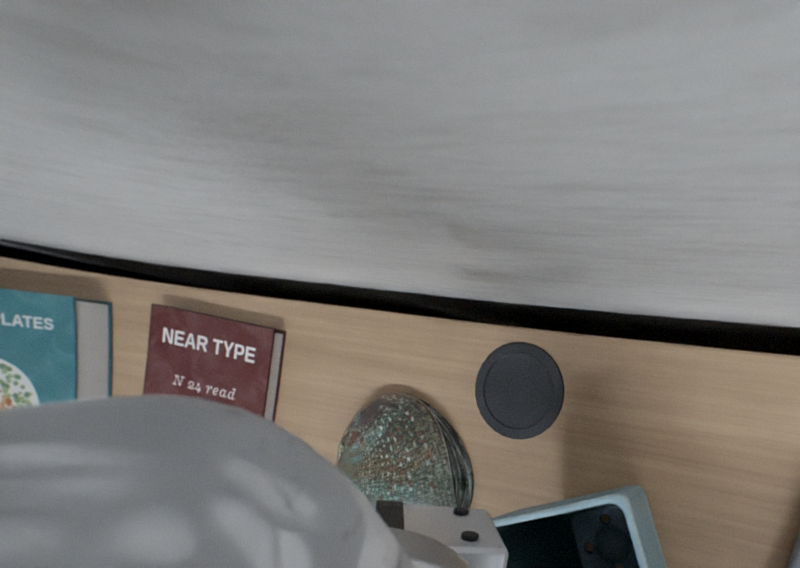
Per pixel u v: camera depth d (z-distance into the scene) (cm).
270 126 10.1
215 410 7.5
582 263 18.9
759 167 8.8
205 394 44.4
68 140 14.5
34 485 5.1
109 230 31.3
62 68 10.1
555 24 5.8
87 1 7.8
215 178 14.7
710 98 6.8
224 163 13.1
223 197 16.9
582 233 14.5
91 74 10.0
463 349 36.8
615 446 33.0
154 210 21.7
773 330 34.6
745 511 30.3
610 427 33.0
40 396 48.9
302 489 6.9
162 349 45.9
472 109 8.0
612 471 33.1
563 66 6.5
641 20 5.6
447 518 19.3
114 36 8.4
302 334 42.1
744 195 10.1
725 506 30.7
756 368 29.8
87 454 5.6
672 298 25.1
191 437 6.4
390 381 39.2
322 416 41.6
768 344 47.5
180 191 17.2
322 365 41.5
